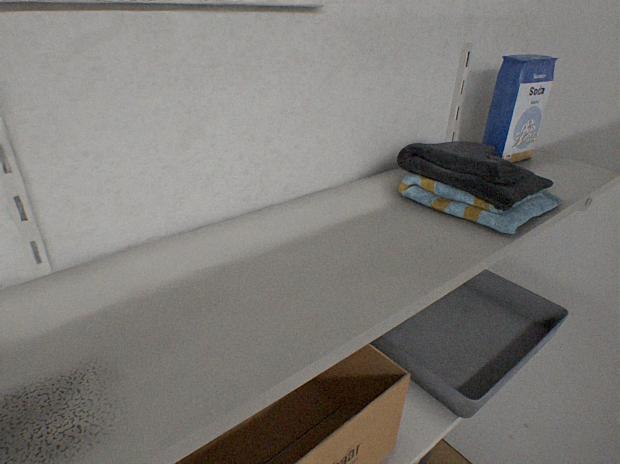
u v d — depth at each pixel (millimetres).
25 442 254
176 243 476
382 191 626
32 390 289
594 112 809
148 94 421
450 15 670
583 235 892
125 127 420
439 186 559
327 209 565
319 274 428
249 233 501
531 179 569
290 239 491
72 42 362
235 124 499
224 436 623
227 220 529
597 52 775
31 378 299
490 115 723
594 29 768
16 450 248
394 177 679
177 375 306
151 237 488
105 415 274
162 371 309
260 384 302
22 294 385
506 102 692
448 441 1428
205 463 585
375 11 567
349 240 492
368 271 435
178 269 429
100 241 450
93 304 375
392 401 532
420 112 721
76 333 342
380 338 757
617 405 935
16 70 344
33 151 376
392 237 501
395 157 726
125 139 424
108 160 422
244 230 507
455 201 555
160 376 305
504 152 726
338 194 611
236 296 392
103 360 317
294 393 698
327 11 518
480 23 730
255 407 296
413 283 418
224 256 454
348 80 586
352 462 523
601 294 896
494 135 727
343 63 568
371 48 589
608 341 912
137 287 400
